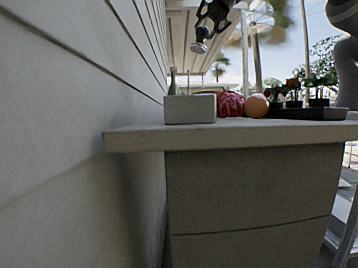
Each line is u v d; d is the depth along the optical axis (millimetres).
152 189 655
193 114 270
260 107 422
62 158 150
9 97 92
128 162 377
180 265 296
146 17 624
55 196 141
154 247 616
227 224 281
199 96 265
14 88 96
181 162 258
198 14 460
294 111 350
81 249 164
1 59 84
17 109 100
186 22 2290
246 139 208
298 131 209
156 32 944
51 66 138
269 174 267
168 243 884
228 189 269
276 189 272
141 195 482
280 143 211
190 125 240
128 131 203
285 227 288
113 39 291
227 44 7238
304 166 267
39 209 118
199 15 464
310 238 298
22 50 101
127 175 361
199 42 488
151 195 624
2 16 83
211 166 261
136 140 205
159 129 204
